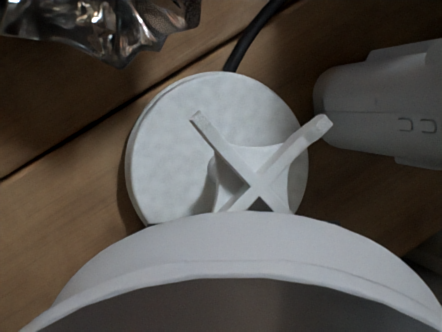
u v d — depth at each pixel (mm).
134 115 247
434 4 266
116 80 245
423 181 272
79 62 242
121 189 249
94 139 245
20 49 237
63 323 70
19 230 243
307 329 60
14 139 240
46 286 247
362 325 63
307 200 263
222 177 198
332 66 260
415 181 271
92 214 248
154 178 238
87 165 246
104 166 247
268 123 244
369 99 205
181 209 241
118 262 110
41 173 243
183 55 249
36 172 242
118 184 248
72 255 247
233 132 242
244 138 243
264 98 243
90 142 245
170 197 240
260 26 246
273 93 244
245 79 241
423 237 274
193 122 184
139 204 238
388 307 68
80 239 247
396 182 270
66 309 73
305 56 258
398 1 263
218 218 118
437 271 272
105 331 63
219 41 251
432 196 274
